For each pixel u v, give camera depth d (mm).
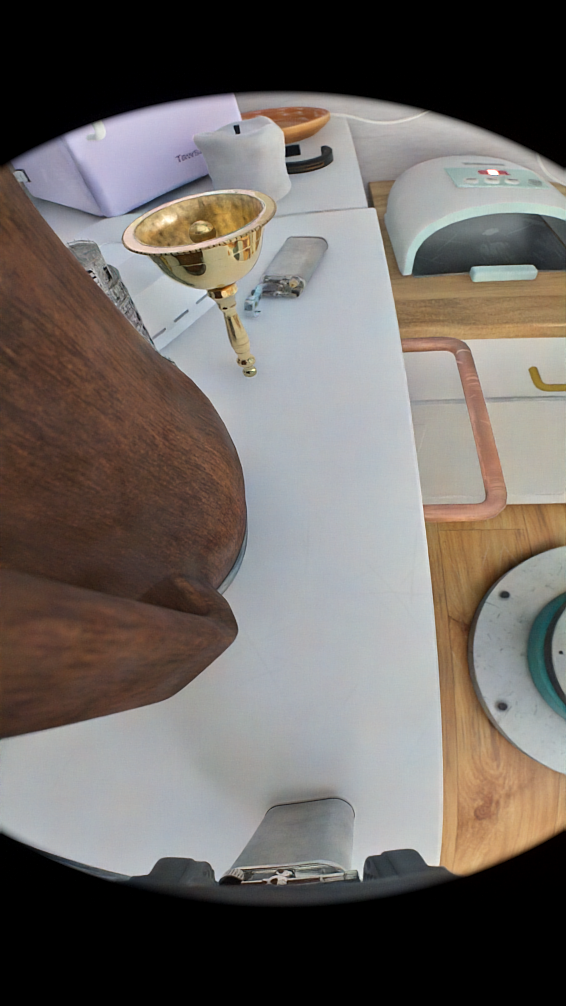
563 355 427
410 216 395
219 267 150
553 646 665
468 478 745
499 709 704
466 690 775
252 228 137
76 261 78
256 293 257
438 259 439
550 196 344
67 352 67
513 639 763
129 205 353
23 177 400
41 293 61
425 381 490
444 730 748
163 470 98
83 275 77
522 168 385
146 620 51
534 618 774
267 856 92
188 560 108
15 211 55
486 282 414
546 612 741
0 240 51
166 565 100
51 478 71
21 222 56
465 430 590
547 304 387
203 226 150
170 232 167
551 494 792
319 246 271
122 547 93
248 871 84
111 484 84
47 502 73
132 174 330
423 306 409
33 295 59
